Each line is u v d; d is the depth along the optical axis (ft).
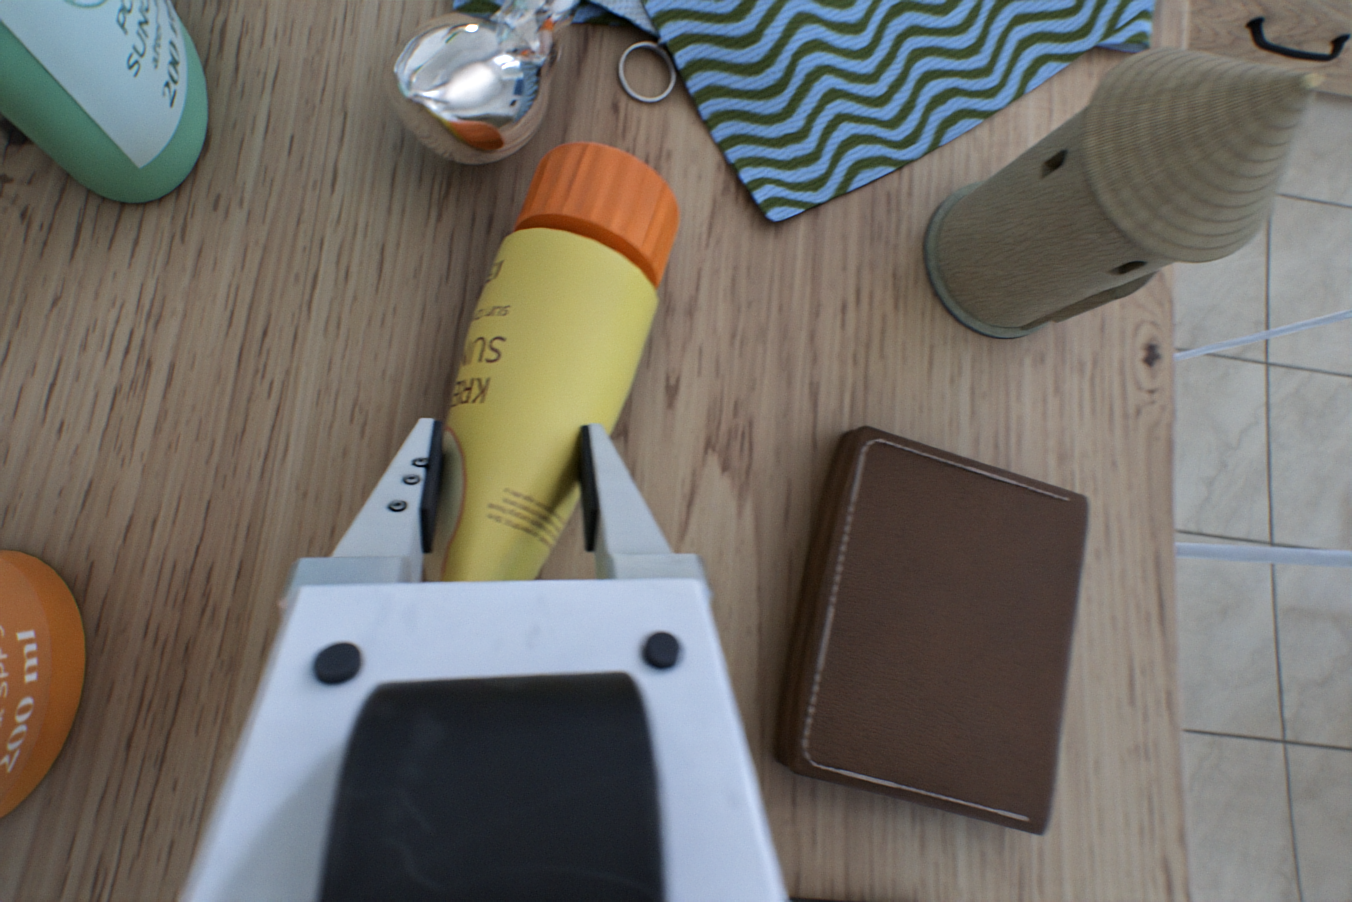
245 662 0.665
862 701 0.732
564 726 0.254
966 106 0.917
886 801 0.786
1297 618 4.421
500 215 0.769
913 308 0.870
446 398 0.733
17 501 0.644
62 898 0.619
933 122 0.903
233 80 0.726
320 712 0.305
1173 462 0.926
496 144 0.674
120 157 0.622
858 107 0.878
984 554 0.784
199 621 0.661
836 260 0.855
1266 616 4.378
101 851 0.627
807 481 0.812
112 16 0.548
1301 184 4.840
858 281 0.858
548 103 0.797
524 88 0.682
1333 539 4.549
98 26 0.537
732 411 0.802
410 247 0.744
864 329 0.852
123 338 0.676
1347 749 4.380
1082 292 0.774
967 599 0.773
